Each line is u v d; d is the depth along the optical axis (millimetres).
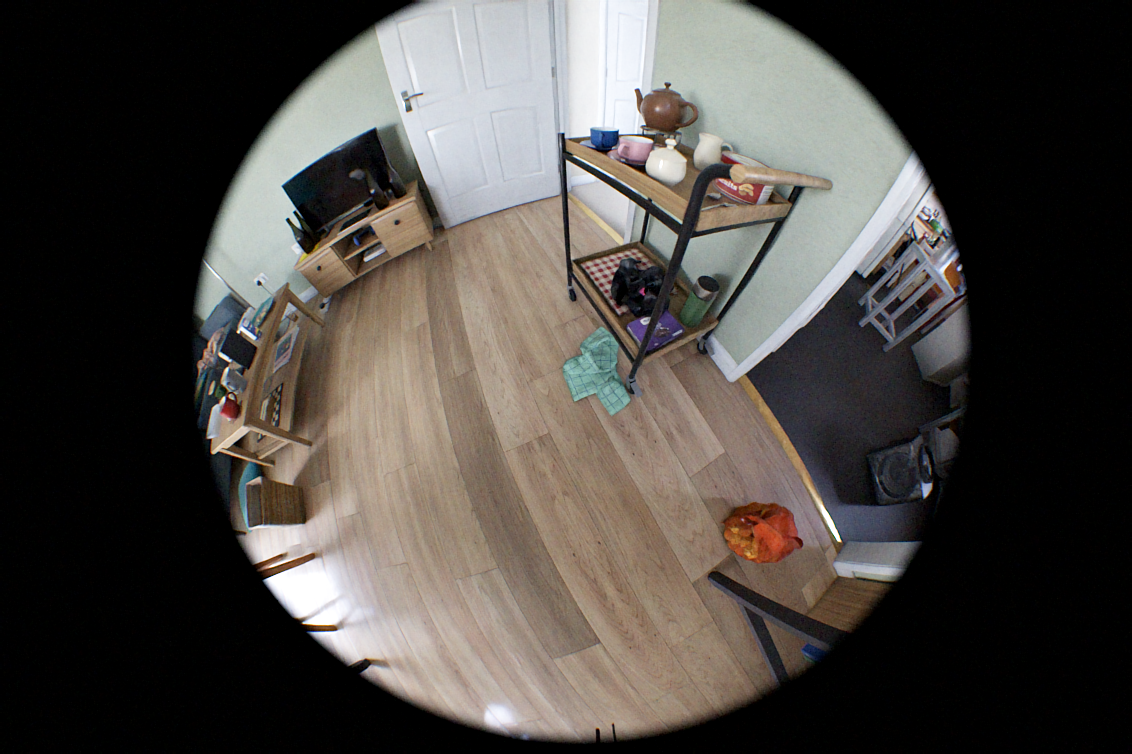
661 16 312
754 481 750
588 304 1185
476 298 1224
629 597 575
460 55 667
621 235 1490
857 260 336
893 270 861
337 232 998
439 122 968
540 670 414
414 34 434
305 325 1006
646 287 914
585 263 1022
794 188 379
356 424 865
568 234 879
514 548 668
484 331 1114
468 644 450
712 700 269
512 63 823
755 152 446
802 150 330
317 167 684
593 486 782
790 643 346
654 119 480
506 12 514
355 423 867
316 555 511
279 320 764
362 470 762
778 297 615
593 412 918
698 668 380
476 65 757
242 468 604
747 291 724
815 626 159
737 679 310
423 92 763
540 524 714
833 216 351
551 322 1133
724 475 775
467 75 791
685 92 491
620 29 815
